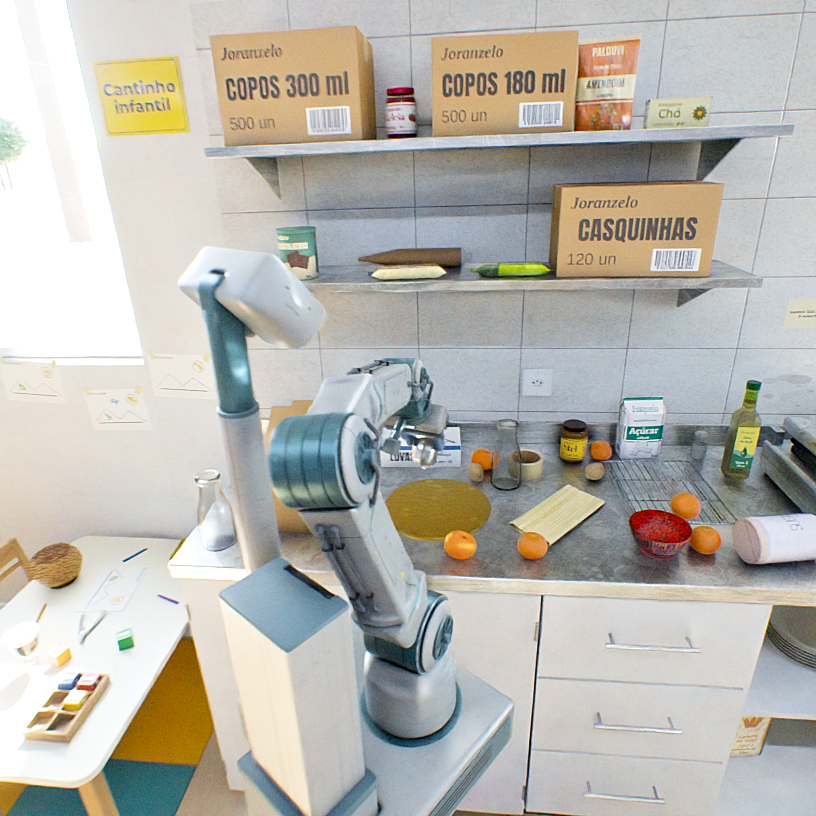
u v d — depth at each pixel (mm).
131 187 1595
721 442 1685
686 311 1565
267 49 1203
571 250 1305
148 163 1564
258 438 721
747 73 1334
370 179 1519
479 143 1211
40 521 2116
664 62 1344
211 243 1634
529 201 1498
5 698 1424
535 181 1477
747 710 1327
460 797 833
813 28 1286
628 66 1244
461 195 1510
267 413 1832
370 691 855
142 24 1431
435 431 1004
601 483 1524
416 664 793
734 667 1228
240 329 672
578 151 1439
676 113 1252
